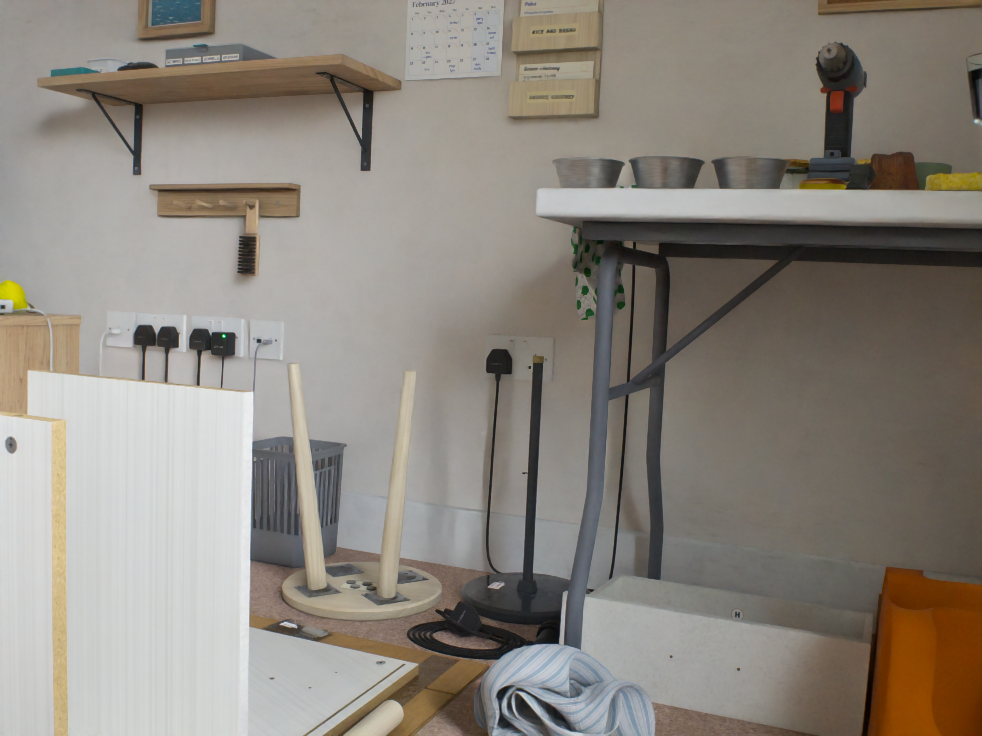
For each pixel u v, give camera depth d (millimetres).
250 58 1933
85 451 1122
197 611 1069
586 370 1888
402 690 1358
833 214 1104
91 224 2370
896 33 1635
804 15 1693
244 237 2116
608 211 1209
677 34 1783
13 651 794
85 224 2378
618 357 1861
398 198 2030
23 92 2441
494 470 1976
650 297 1831
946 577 1637
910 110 1634
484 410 1978
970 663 1100
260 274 2177
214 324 2224
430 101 1989
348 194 2077
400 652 1502
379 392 2072
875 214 1086
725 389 1784
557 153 1888
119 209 2332
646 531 1858
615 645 1388
